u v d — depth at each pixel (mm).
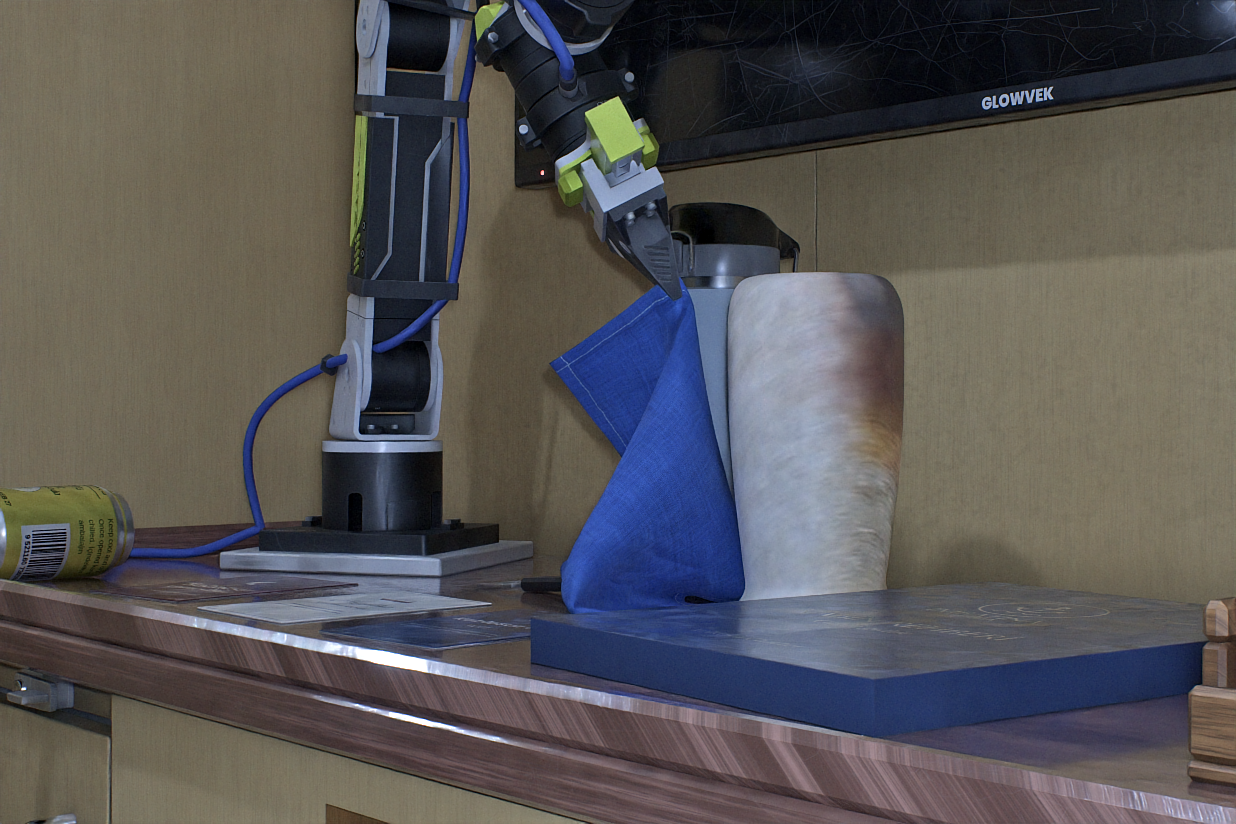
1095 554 1107
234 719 831
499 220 1563
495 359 1568
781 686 714
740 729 582
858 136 1157
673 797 605
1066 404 1123
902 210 1222
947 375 1193
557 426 1503
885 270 1234
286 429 1674
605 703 633
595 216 1099
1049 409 1132
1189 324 1058
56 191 1528
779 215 1309
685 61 1275
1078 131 1116
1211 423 1047
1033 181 1141
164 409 1594
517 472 1544
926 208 1206
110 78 1560
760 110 1219
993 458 1165
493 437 1570
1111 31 1010
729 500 1088
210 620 856
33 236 1515
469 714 693
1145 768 614
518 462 1543
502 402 1560
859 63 1152
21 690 1021
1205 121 1050
